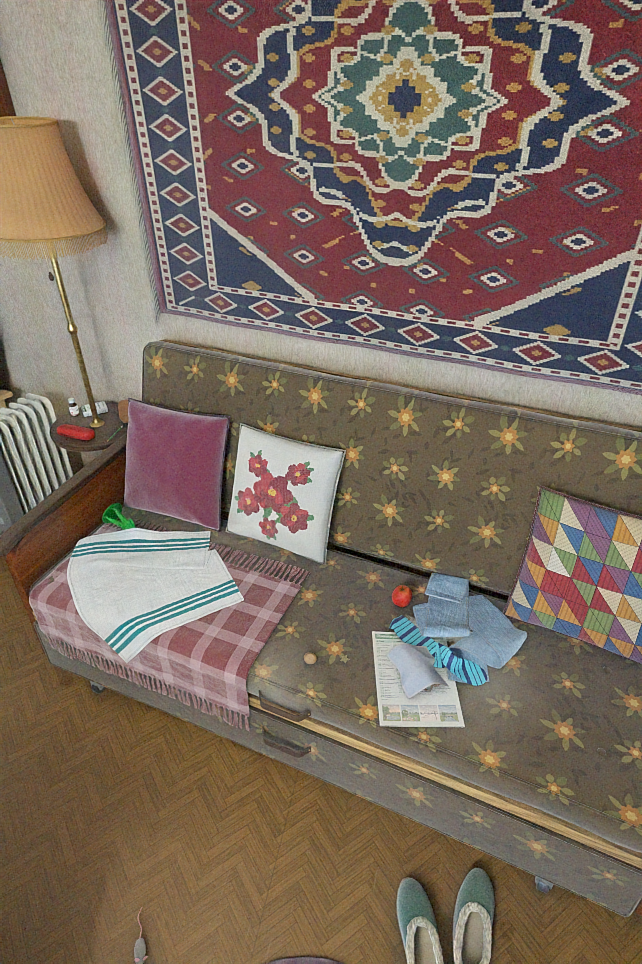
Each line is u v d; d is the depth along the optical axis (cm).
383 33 148.8
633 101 137.0
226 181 183.9
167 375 211.1
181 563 195.2
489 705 155.4
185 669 172.3
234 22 160.8
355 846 168.1
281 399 196.8
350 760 164.2
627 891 144.7
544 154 148.0
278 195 180.4
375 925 153.8
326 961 147.5
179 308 217.7
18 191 179.0
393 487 188.6
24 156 176.2
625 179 144.9
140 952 147.9
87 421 240.6
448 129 153.3
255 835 170.5
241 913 155.9
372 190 169.2
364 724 153.4
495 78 144.3
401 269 177.2
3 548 180.8
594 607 160.9
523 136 148.0
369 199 170.8
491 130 150.0
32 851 168.1
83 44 182.0
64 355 256.6
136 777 183.9
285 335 207.1
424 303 179.6
